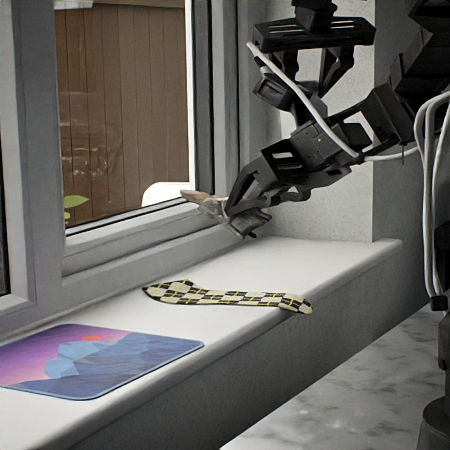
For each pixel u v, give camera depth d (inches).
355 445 34.35
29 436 33.31
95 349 42.67
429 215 28.10
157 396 42.15
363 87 63.29
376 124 40.04
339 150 40.58
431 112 27.62
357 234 65.46
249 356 49.94
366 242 65.32
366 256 61.04
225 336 44.66
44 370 39.96
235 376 48.71
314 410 37.73
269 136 66.57
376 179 64.93
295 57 51.13
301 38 50.12
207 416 46.42
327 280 55.12
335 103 64.25
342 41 51.52
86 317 48.02
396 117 37.93
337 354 61.21
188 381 44.48
